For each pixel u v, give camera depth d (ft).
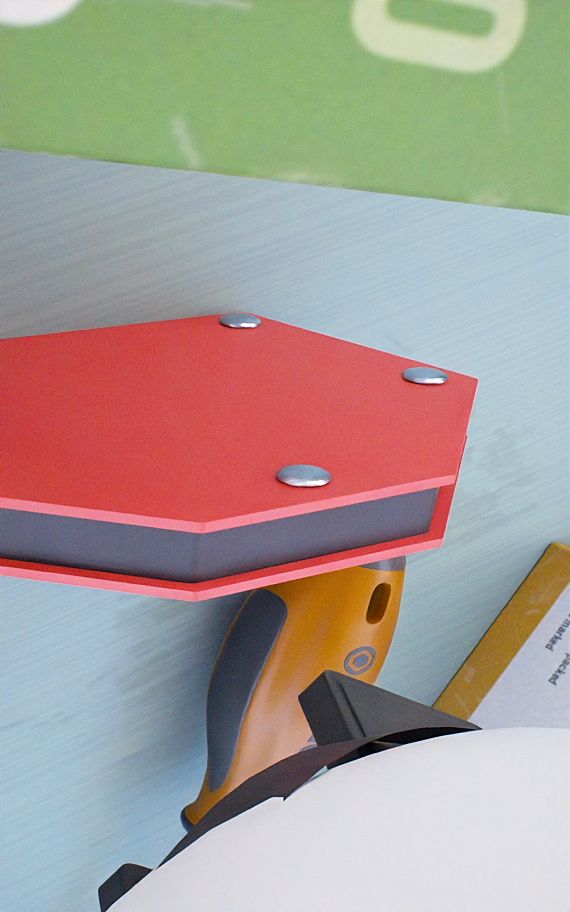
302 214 0.974
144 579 0.709
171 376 0.861
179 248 0.937
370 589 1.052
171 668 1.123
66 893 1.190
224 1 0.421
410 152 0.484
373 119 0.469
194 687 1.147
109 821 1.173
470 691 1.297
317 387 0.861
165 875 0.387
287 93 0.447
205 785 1.132
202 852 0.383
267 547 0.722
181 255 0.941
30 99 0.405
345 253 1.010
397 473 0.751
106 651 1.079
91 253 0.906
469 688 1.298
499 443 1.191
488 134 0.497
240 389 0.849
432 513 0.786
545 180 0.521
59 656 1.057
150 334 0.930
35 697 1.065
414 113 0.476
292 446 0.774
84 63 0.408
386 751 0.393
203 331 0.943
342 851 0.351
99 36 0.406
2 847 1.125
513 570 1.284
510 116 0.498
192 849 0.390
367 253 1.020
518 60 0.488
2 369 0.852
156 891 0.382
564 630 1.255
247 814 0.390
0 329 0.899
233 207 0.943
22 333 0.908
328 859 0.351
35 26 0.395
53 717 1.084
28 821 1.125
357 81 0.459
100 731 1.117
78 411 0.799
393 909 0.328
